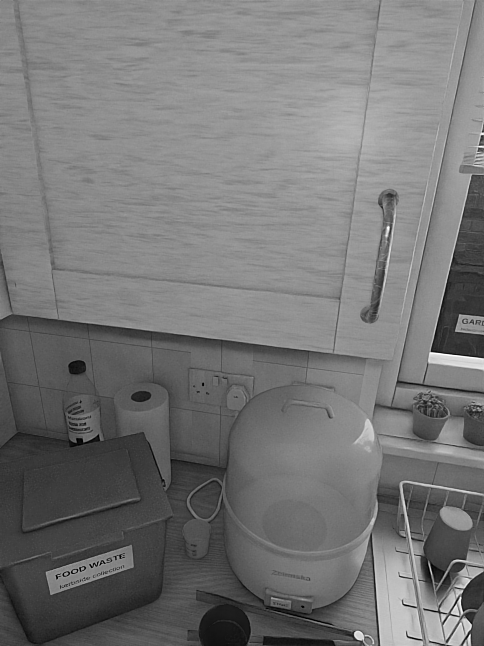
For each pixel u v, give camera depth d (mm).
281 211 484
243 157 470
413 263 897
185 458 1072
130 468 743
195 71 447
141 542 669
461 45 743
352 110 433
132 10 437
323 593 721
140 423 878
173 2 428
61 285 569
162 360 974
